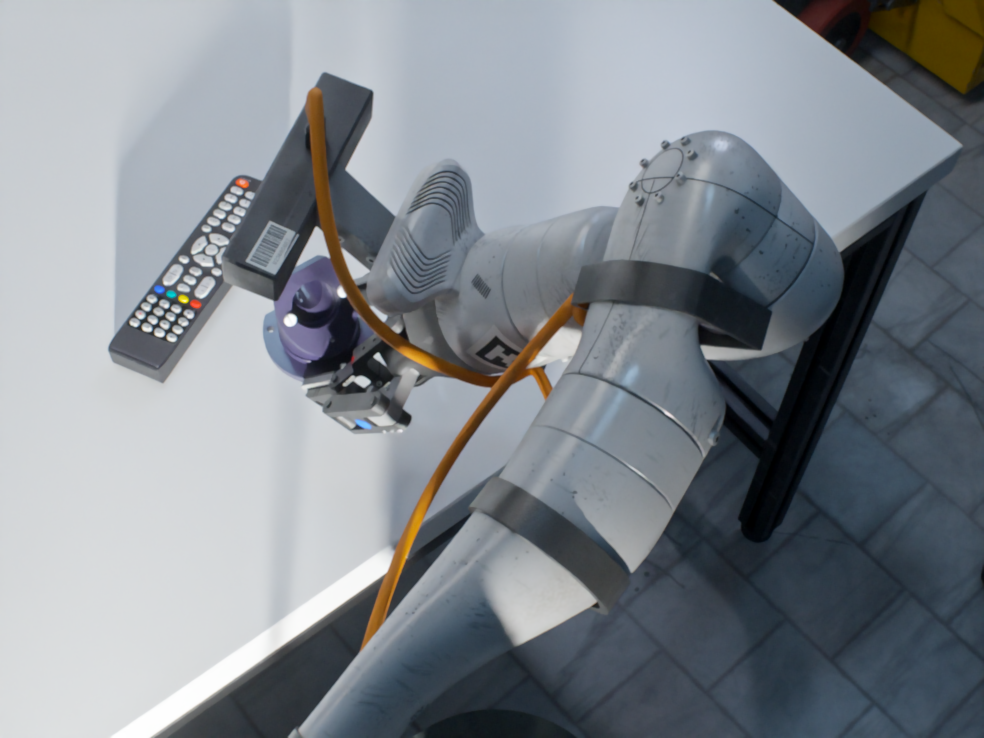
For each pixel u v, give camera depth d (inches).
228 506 34.62
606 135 42.34
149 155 41.66
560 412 20.33
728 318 20.56
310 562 33.74
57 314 38.09
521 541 19.46
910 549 66.16
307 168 25.33
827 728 60.87
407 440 35.82
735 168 20.59
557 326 23.24
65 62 44.08
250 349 37.46
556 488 19.64
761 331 21.15
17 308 38.20
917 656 62.90
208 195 40.72
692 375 20.24
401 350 25.65
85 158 41.58
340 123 25.85
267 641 33.04
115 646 32.37
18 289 38.60
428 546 36.78
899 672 62.44
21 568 33.52
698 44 44.84
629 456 19.75
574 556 19.33
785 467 59.30
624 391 20.05
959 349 73.22
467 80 43.69
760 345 21.18
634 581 65.06
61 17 45.37
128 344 36.52
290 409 36.34
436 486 26.50
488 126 42.50
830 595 64.71
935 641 63.34
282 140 42.07
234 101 43.05
